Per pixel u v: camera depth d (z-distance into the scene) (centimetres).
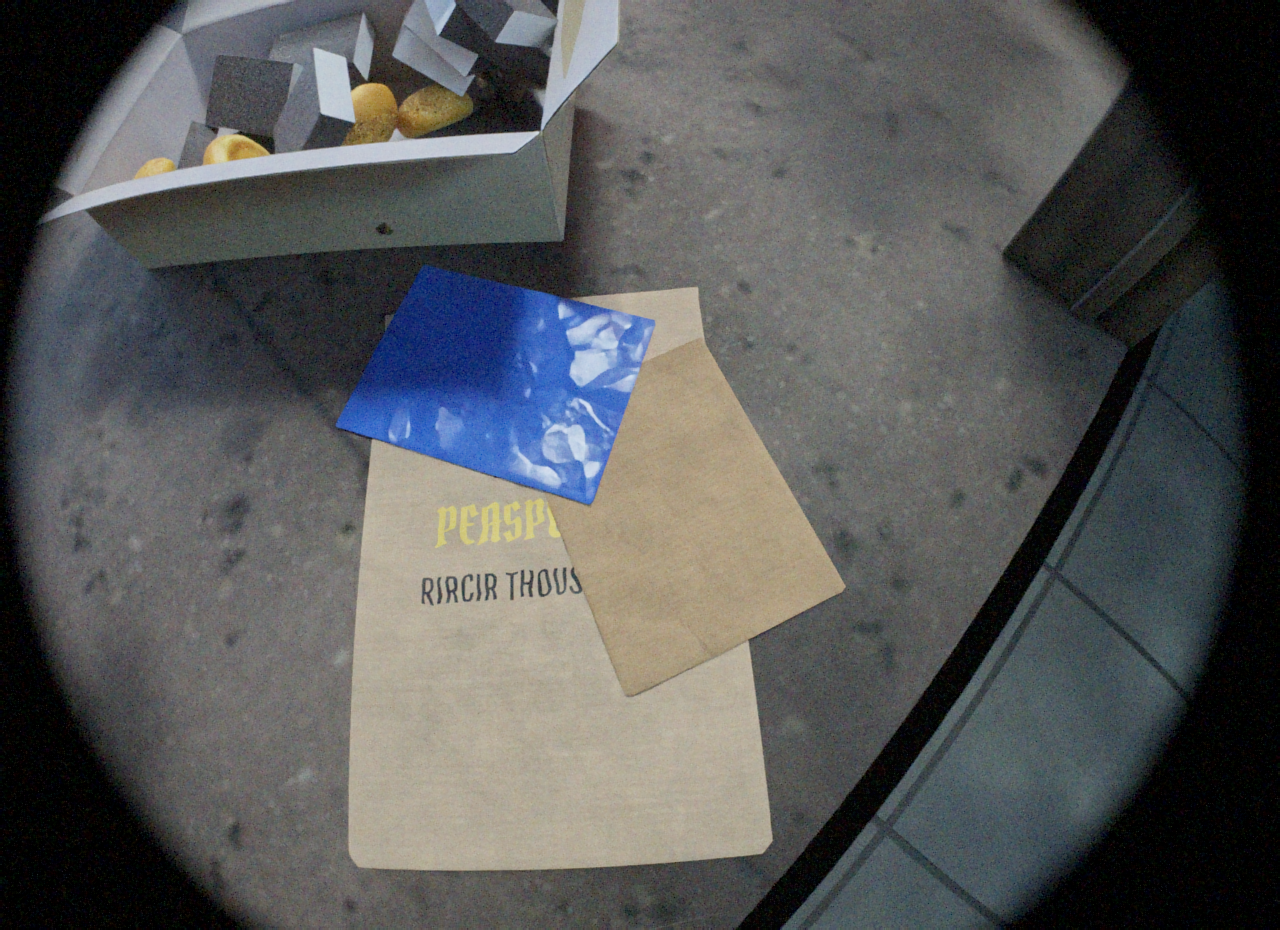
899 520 35.4
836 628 33.1
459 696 32.3
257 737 31.6
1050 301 41.5
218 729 31.7
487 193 40.1
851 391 39.1
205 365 42.2
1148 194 30.8
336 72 38.5
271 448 39.1
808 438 37.9
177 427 40.1
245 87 43.8
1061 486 35.8
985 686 31.3
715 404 38.8
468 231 43.9
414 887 28.3
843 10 57.4
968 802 28.8
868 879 27.7
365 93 41.6
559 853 28.8
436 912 27.8
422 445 38.4
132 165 43.2
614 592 34.2
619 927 27.3
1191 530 33.9
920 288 42.3
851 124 49.7
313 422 39.8
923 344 40.3
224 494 37.9
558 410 39.0
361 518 36.9
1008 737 30.0
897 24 56.3
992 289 42.1
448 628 33.8
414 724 31.7
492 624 33.8
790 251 44.0
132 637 34.0
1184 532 33.9
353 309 43.5
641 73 53.4
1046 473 36.2
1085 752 29.2
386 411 39.6
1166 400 37.9
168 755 31.0
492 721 31.7
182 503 37.7
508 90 52.7
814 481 36.7
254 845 29.0
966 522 35.2
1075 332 40.4
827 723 31.1
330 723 31.9
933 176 46.9
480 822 29.6
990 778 29.2
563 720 31.6
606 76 53.4
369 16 47.7
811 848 28.5
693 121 50.3
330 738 31.6
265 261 46.1
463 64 41.6
